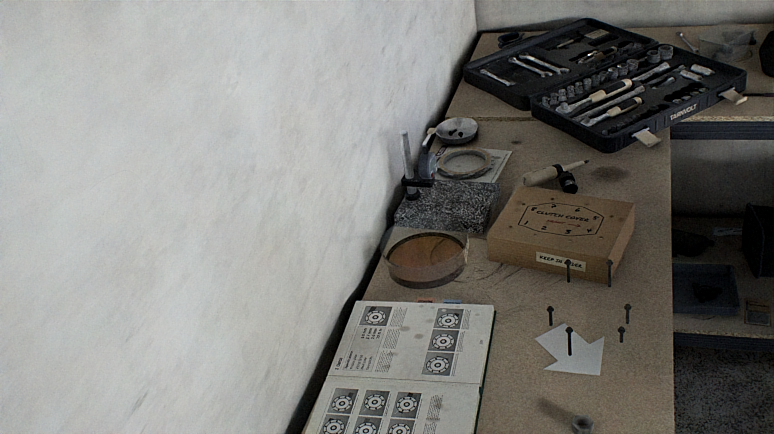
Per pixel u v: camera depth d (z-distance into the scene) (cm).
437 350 143.7
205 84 106.8
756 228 250.0
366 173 169.4
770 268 249.3
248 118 118.6
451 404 132.7
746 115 201.1
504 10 266.8
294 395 137.3
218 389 112.5
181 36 101.0
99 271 87.1
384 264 170.8
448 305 153.5
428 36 213.6
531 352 143.0
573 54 239.4
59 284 81.2
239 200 116.7
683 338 244.4
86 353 85.4
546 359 141.1
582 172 189.9
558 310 151.2
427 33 212.6
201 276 107.3
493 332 148.7
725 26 247.5
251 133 119.6
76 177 83.1
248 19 117.7
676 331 243.5
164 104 97.9
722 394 243.7
